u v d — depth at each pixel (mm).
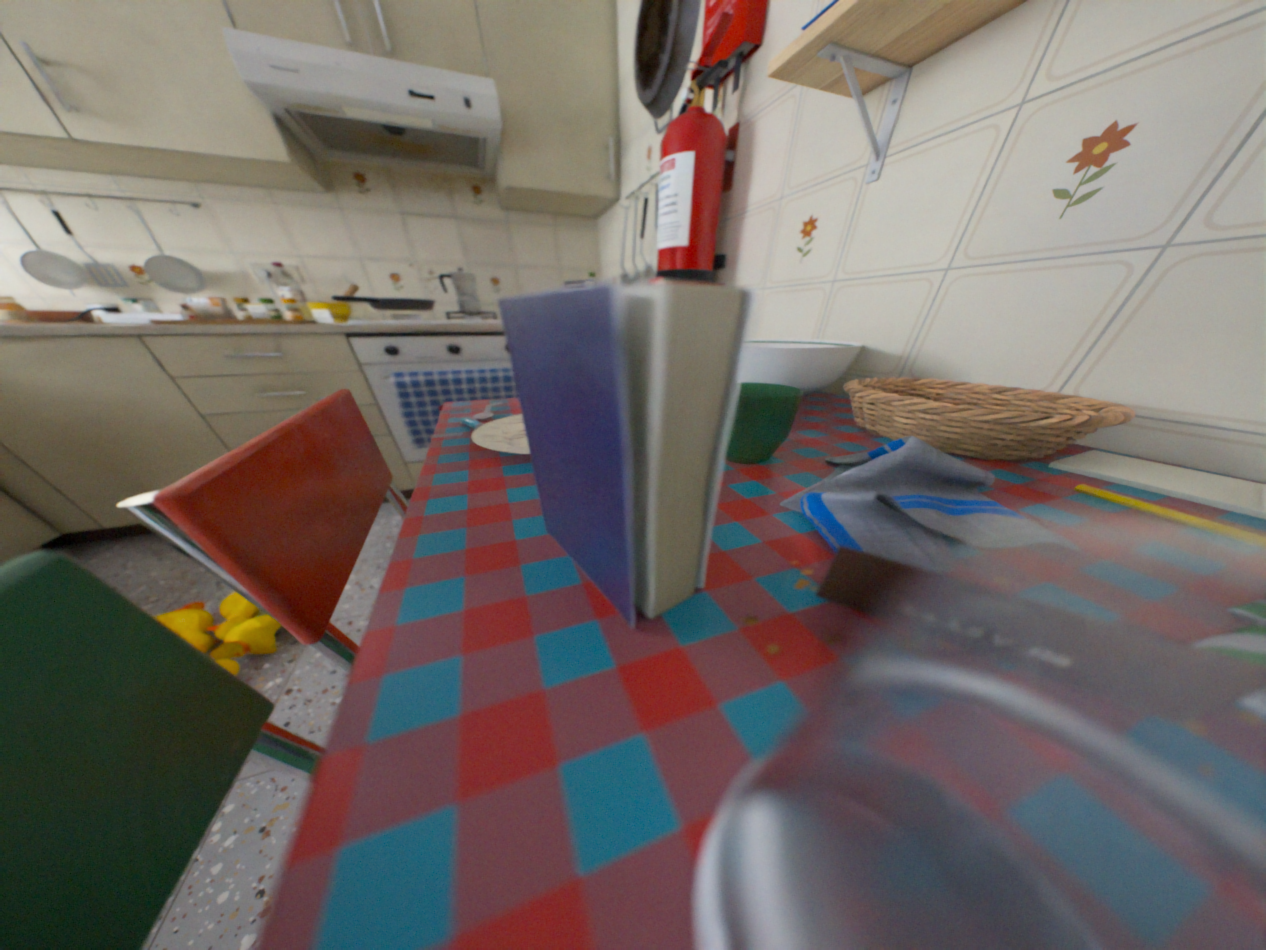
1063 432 336
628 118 1217
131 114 950
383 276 1537
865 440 441
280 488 292
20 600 137
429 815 108
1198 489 301
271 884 517
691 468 135
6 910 118
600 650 161
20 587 138
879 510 230
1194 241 337
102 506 1206
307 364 1172
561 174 1304
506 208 1526
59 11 843
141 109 950
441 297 1645
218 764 196
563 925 88
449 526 258
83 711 148
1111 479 328
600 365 106
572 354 120
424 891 93
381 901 92
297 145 1158
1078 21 367
